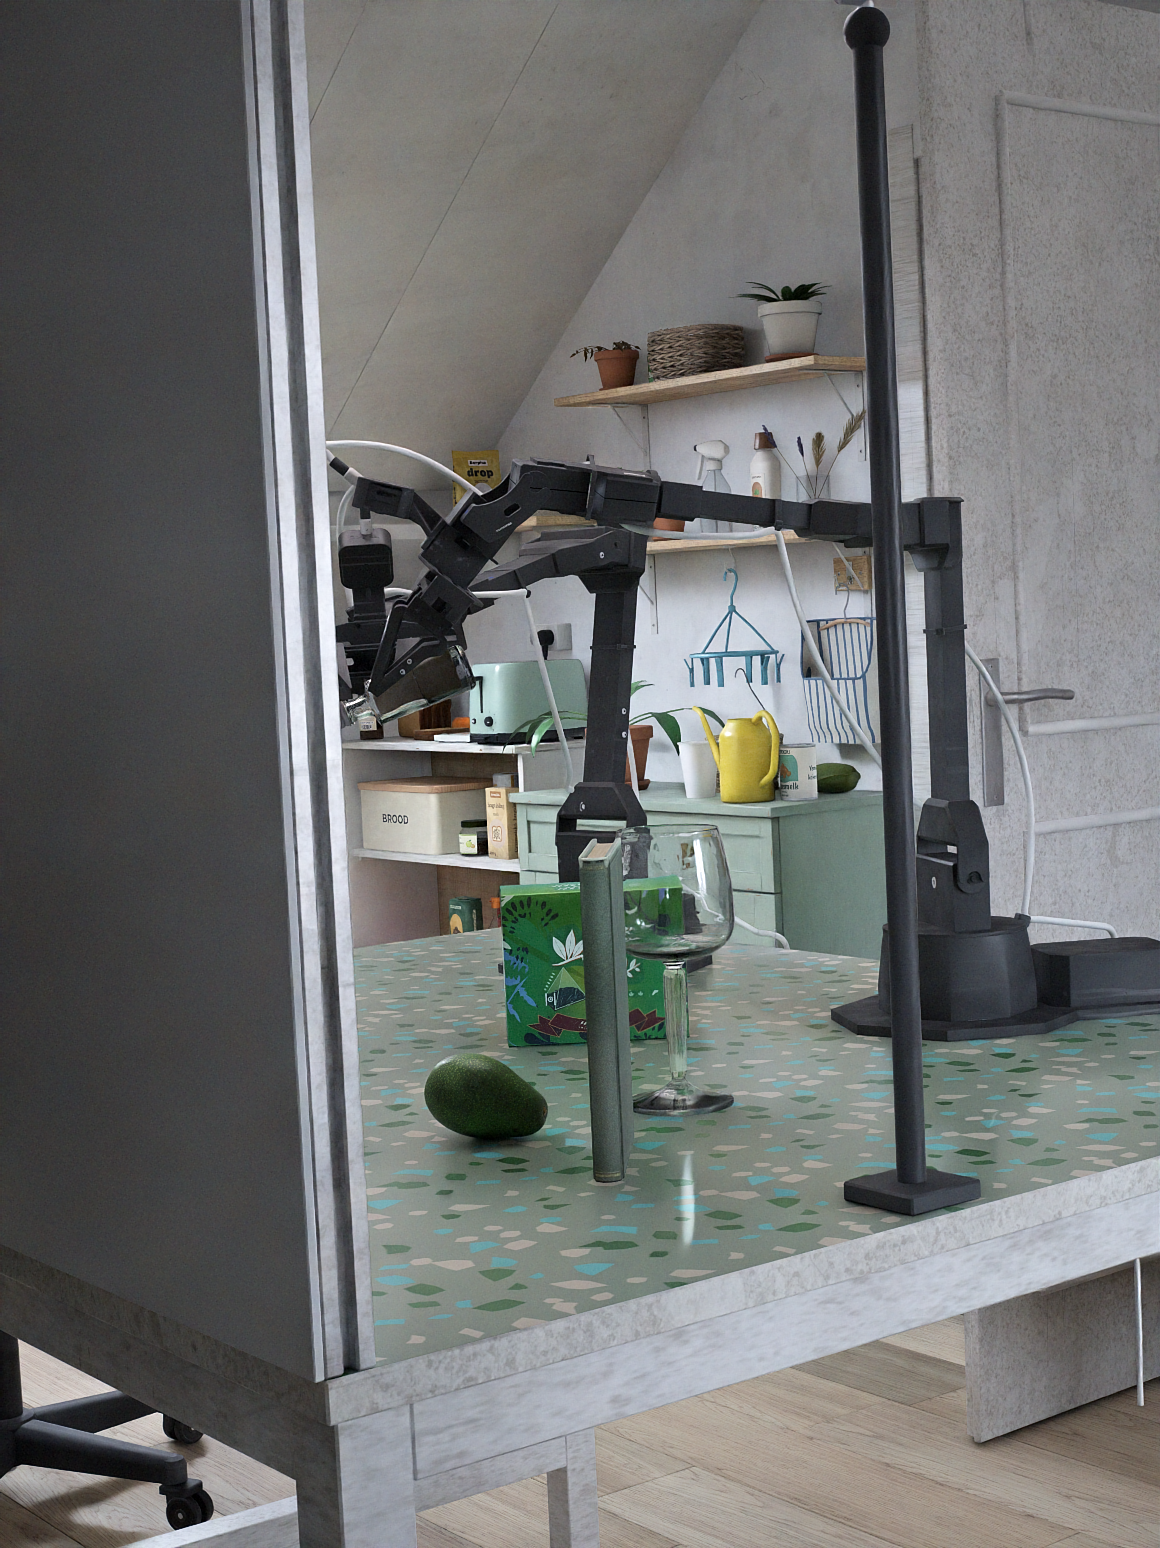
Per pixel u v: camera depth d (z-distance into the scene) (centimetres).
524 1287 130.1
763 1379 368.3
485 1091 165.5
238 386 113.3
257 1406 123.2
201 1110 122.1
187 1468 340.1
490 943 269.4
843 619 493.9
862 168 140.4
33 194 129.4
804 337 482.3
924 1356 375.7
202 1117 122.0
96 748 128.4
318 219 498.9
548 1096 181.9
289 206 113.1
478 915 579.0
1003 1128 163.4
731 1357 132.6
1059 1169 150.9
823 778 489.9
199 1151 122.6
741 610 523.6
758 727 478.2
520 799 531.4
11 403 133.6
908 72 470.9
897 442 141.6
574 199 528.6
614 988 153.5
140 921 125.8
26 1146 140.0
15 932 138.8
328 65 464.7
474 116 493.8
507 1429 123.4
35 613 133.2
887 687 142.3
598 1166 153.5
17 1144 141.0
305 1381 117.0
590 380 559.8
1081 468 340.9
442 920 626.1
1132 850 350.0
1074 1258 149.9
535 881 531.4
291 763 113.5
